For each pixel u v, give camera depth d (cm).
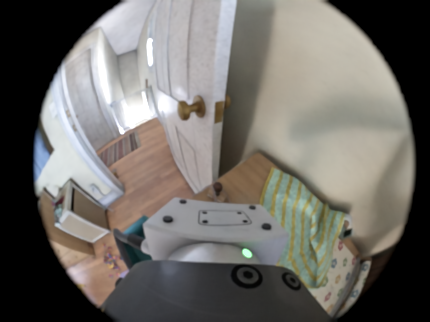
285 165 39.0
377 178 9.4
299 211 26.3
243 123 45.6
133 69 261.0
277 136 36.2
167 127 77.3
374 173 10.4
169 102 45.7
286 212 26.4
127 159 124.6
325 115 19.8
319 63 12.7
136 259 13.4
